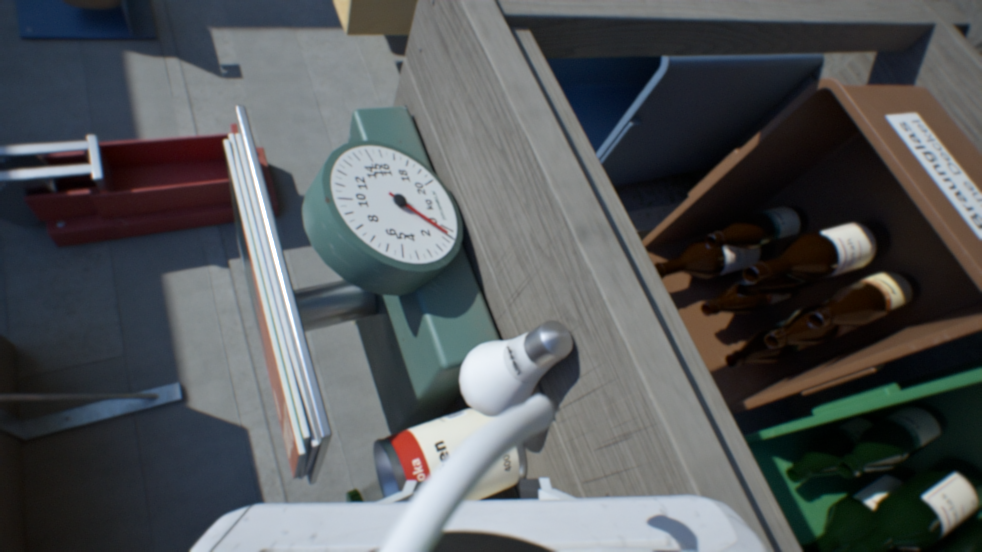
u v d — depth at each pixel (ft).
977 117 2.429
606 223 1.133
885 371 2.988
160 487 2.307
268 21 3.683
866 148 2.836
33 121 2.847
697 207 3.062
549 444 1.358
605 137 3.966
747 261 3.307
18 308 2.437
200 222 2.831
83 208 2.533
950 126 2.443
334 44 3.783
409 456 1.378
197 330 2.643
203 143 2.803
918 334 2.266
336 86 3.618
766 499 1.086
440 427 1.470
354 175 1.350
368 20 3.231
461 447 0.297
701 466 0.944
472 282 1.498
